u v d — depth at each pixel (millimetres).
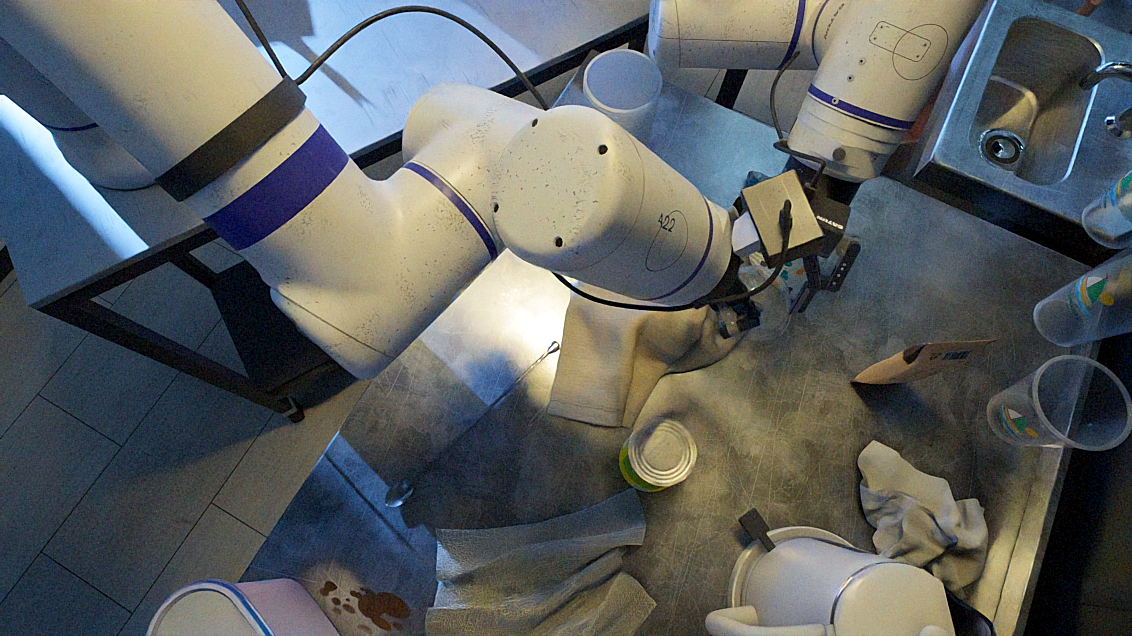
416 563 714
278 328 1491
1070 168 919
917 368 670
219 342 1707
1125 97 961
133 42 301
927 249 852
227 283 1528
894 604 499
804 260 632
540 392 781
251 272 1538
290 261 376
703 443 762
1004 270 843
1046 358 802
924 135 1031
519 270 836
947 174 925
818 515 736
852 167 550
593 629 663
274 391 1455
